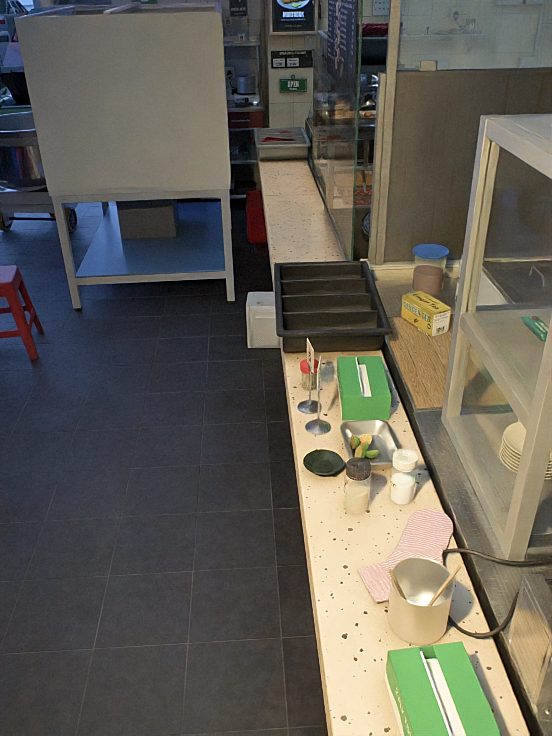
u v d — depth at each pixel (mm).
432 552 1251
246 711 1895
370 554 1272
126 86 3530
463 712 924
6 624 2165
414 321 2025
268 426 3090
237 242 5218
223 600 2235
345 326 1994
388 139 2131
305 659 2036
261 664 2024
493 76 2073
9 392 3385
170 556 2409
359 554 1273
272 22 5051
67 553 2430
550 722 960
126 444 2991
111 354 3707
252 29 5507
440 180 2234
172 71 3509
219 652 2063
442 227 2320
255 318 3635
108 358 3668
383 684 1039
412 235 2329
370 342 1895
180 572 2343
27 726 1867
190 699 1930
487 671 1054
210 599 2239
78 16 3345
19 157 5011
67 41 3399
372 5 5466
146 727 1859
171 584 2298
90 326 4009
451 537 1306
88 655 2061
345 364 1752
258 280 4564
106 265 4220
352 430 1591
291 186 3479
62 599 2250
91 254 4393
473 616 1145
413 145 2169
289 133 4205
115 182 3785
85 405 3269
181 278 4134
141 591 2273
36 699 1937
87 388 3404
